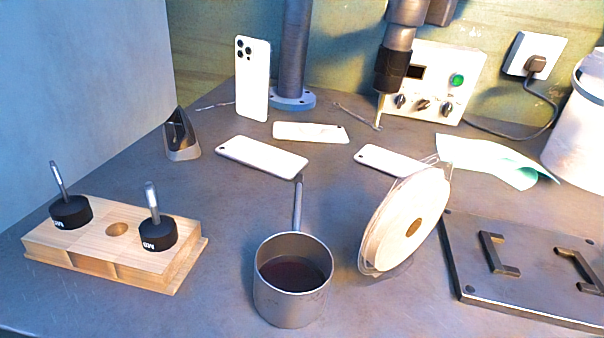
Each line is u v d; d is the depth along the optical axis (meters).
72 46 0.527
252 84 0.568
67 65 0.525
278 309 0.252
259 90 0.567
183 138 0.446
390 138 0.607
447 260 0.355
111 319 0.256
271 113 0.639
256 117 0.599
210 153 0.485
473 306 0.308
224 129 0.557
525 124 0.764
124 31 0.632
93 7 0.551
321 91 0.790
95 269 0.280
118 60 0.633
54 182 0.547
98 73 0.591
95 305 0.264
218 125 0.567
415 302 0.304
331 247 0.351
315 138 0.553
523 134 0.707
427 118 0.697
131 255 0.276
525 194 0.493
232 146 0.496
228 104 0.652
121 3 0.610
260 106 0.583
